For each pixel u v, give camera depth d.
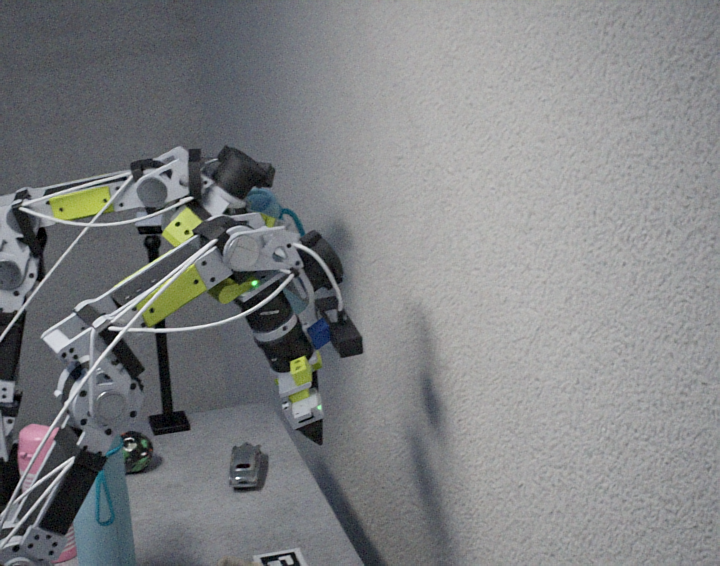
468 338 1.855
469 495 1.934
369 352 2.355
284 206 2.860
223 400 3.932
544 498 1.662
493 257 1.726
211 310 3.849
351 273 2.405
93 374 1.775
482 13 1.658
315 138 2.532
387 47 2.040
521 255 1.635
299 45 2.560
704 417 1.257
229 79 3.267
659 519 1.371
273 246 1.844
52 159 3.629
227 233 1.811
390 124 2.074
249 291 1.861
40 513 1.802
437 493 2.079
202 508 2.260
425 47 1.875
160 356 2.491
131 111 3.644
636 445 1.400
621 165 1.354
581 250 1.470
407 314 2.112
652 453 1.368
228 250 1.813
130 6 3.570
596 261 1.437
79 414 1.787
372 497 2.460
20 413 3.798
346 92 2.288
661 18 1.241
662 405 1.334
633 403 1.395
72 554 2.132
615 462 1.454
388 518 2.372
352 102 2.261
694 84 1.200
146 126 3.665
